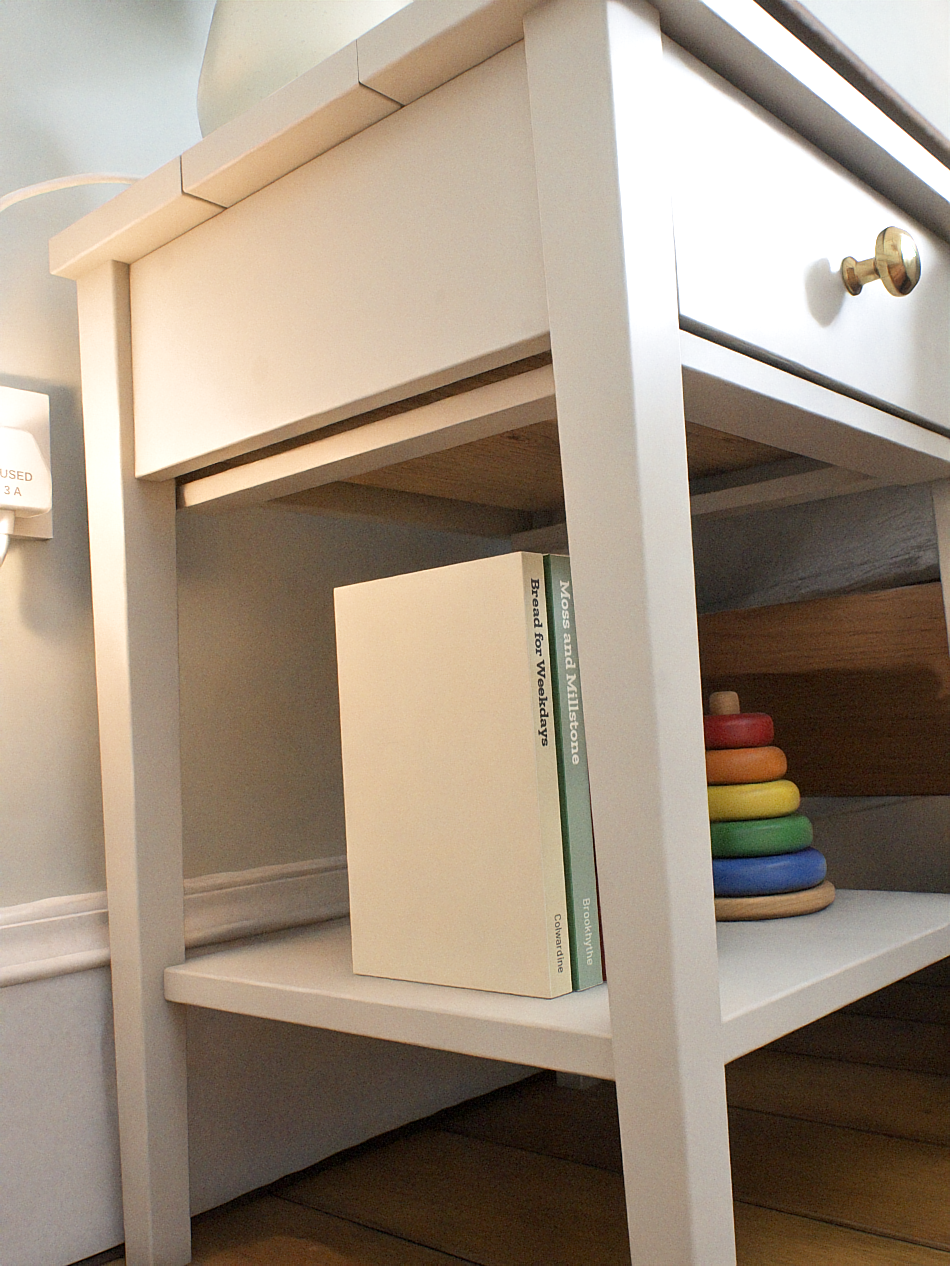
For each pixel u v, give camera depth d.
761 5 1.326
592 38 0.440
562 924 0.522
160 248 0.651
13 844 0.659
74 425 0.715
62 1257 0.632
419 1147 0.801
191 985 0.628
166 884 0.652
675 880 0.416
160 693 0.661
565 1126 0.825
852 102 0.568
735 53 0.499
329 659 0.847
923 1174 0.700
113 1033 0.668
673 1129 0.410
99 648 0.667
